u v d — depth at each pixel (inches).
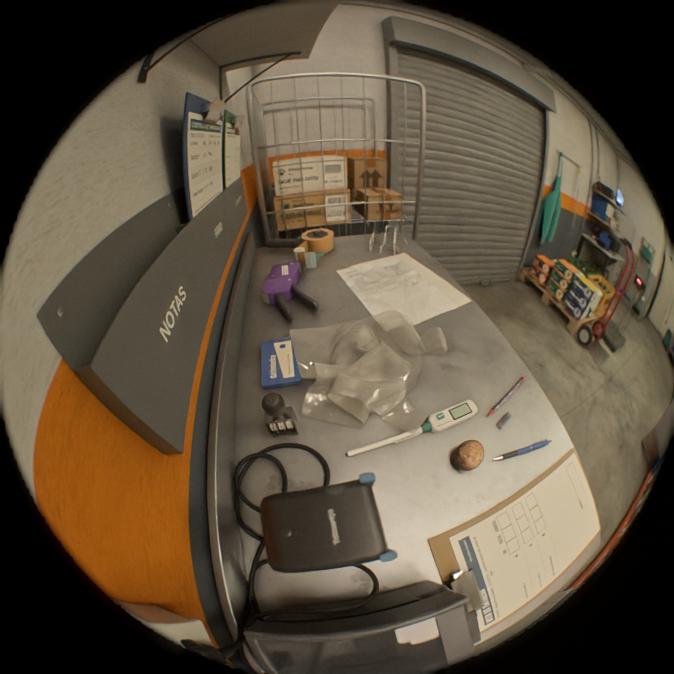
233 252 23.80
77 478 2.76
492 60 22.26
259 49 10.05
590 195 63.61
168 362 8.05
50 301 2.90
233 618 4.69
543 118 39.52
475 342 19.54
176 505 6.91
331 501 5.95
